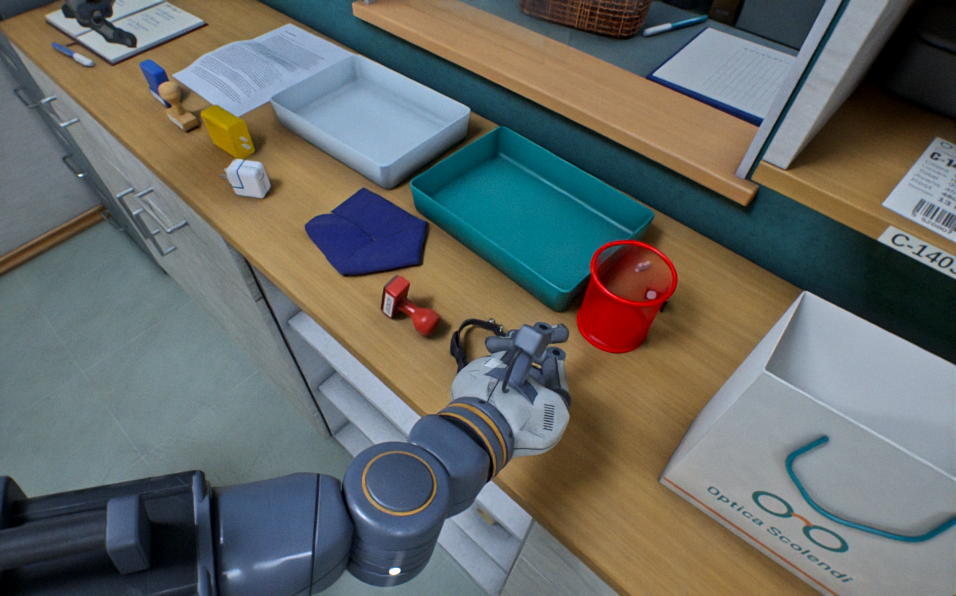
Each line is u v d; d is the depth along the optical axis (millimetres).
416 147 743
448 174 746
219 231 738
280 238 704
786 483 387
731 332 615
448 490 300
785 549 442
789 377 430
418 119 863
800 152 344
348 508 281
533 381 398
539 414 379
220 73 927
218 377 1597
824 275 627
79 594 217
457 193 753
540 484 508
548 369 429
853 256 589
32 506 232
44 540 196
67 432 1488
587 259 678
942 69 354
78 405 1539
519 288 653
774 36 2693
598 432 540
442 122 854
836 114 372
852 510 360
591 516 490
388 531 273
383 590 1252
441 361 591
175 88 807
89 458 1442
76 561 224
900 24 373
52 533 198
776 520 424
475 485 335
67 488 1392
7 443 1467
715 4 2948
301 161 802
